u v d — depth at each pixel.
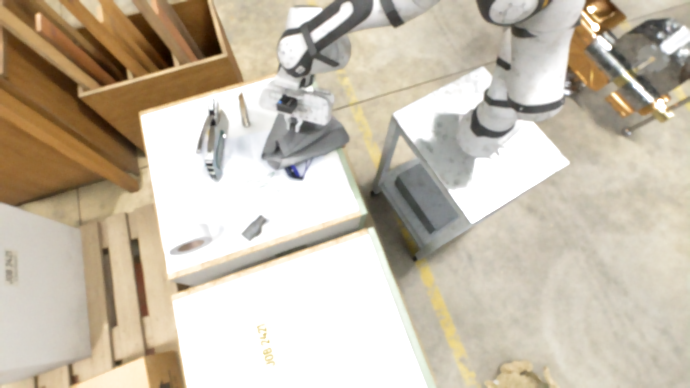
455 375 1.635
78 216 1.931
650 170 1.973
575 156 2.009
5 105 1.184
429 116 1.185
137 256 1.813
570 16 0.625
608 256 1.812
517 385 1.514
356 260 0.971
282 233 1.000
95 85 1.575
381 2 0.623
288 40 0.733
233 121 1.129
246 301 0.938
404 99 2.159
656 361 1.642
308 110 0.947
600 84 1.928
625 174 1.967
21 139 1.457
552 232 1.860
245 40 2.336
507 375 1.573
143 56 1.663
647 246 1.827
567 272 1.788
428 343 1.684
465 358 1.659
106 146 1.732
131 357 1.551
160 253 1.708
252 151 1.091
